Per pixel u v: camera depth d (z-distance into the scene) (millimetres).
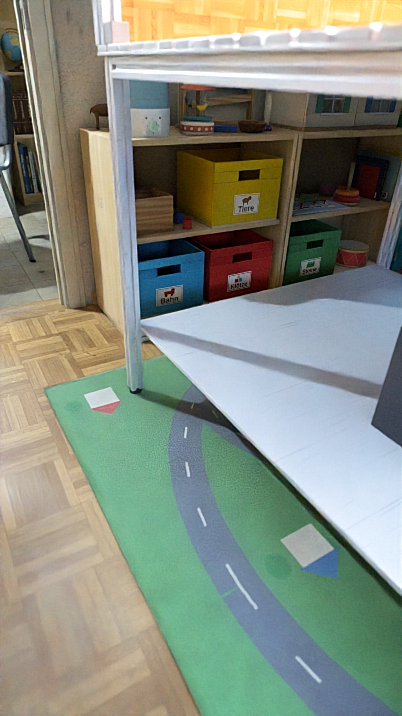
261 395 986
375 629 791
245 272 1774
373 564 657
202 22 986
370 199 2067
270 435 877
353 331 1248
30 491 1034
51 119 1461
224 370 1065
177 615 797
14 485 1047
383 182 2004
